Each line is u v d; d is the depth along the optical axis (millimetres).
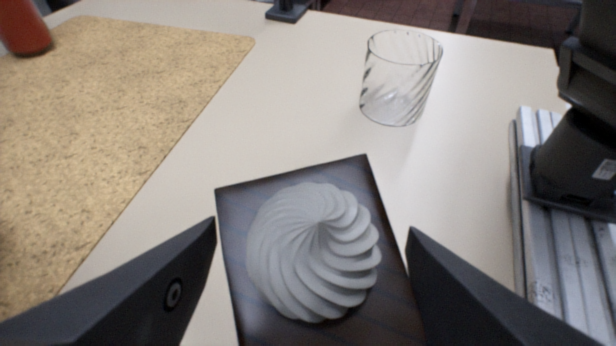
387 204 315
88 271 268
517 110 378
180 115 402
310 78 465
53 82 450
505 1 3020
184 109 411
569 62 207
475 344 69
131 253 279
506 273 268
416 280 96
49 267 267
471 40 546
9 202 311
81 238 285
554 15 2814
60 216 301
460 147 370
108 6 634
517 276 260
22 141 369
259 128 390
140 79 456
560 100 432
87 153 357
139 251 280
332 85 453
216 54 505
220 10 624
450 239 290
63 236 287
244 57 503
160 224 299
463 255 279
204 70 473
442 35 558
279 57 505
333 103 425
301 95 437
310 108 418
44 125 388
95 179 331
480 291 71
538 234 258
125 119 397
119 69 474
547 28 2640
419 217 305
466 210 311
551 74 476
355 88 449
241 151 364
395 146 371
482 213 309
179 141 374
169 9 626
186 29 563
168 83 450
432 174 342
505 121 402
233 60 493
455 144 373
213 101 427
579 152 245
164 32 555
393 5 2941
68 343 51
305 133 385
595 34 182
